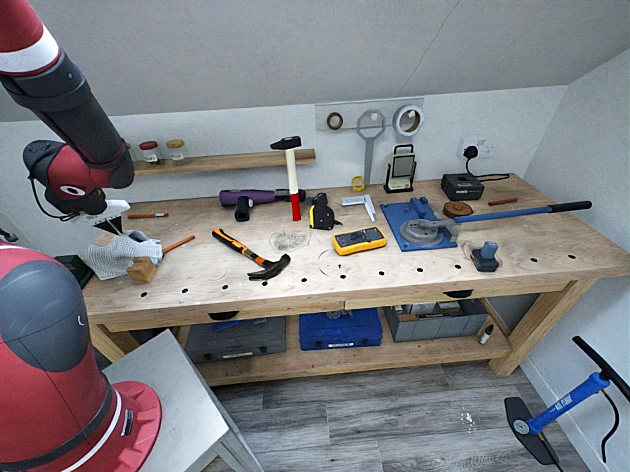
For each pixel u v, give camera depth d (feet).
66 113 1.437
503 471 3.665
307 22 2.134
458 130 3.757
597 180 3.250
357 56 2.581
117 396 1.617
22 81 1.248
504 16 2.258
